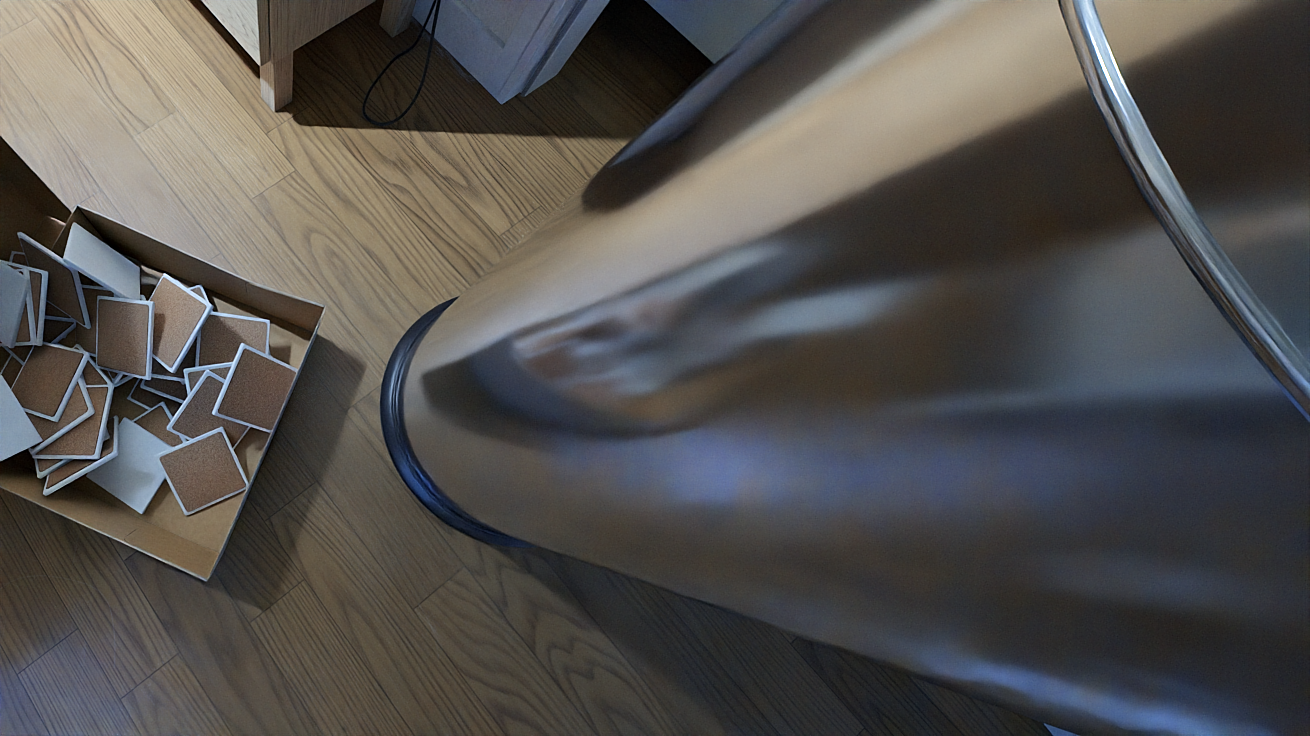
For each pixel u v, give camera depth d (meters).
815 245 0.111
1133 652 0.088
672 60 0.656
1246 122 0.061
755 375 0.128
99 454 0.454
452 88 0.646
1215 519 0.071
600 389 0.189
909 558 0.112
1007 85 0.082
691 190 0.148
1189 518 0.073
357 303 0.577
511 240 0.595
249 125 0.634
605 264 0.185
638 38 0.664
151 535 0.465
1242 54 0.061
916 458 0.101
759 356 0.126
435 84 0.648
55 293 0.499
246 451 0.535
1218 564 0.072
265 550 0.513
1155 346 0.070
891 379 0.101
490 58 0.610
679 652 0.489
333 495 0.526
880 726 0.474
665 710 0.477
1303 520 0.065
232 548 0.513
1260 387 0.064
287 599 0.502
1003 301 0.083
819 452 0.119
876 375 0.103
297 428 0.543
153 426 0.525
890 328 0.099
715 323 0.137
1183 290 0.067
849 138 0.105
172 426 0.483
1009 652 0.108
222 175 0.617
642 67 0.653
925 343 0.094
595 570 0.507
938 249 0.090
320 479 0.530
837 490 0.119
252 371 0.477
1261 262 0.061
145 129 0.633
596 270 0.190
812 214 0.111
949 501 0.099
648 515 0.191
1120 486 0.077
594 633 0.493
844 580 0.131
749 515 0.146
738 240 0.129
